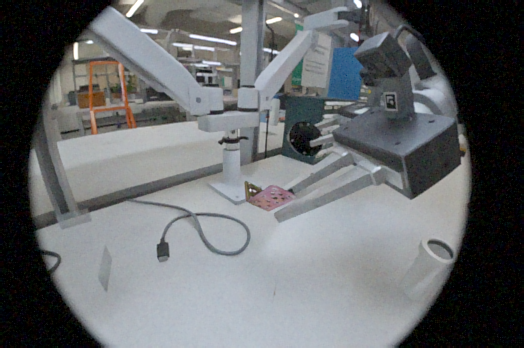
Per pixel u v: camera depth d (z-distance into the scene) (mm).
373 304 243
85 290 240
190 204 460
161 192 506
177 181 621
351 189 187
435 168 149
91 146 873
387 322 217
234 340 206
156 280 272
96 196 471
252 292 264
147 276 277
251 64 593
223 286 271
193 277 282
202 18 5319
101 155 757
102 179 560
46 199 439
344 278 286
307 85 798
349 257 324
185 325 218
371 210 459
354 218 428
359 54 182
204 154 796
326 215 437
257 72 633
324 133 698
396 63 159
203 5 4647
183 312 233
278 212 212
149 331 206
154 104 3133
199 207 450
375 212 451
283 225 401
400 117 187
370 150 188
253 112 488
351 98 838
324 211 452
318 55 784
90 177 569
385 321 219
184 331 211
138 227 376
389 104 196
